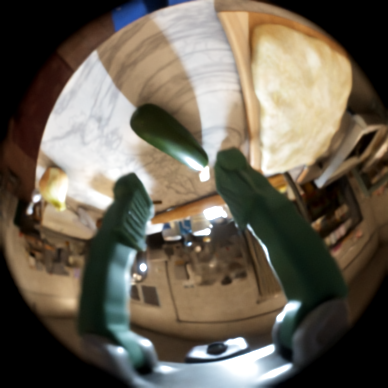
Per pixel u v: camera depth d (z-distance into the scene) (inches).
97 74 2.06
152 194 12.30
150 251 95.28
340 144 6.79
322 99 2.97
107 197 10.72
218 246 76.75
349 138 4.33
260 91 3.68
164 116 4.36
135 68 2.73
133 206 2.22
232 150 2.47
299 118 4.70
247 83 3.83
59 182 4.69
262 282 43.15
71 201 9.24
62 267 51.51
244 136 7.77
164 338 52.06
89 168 6.74
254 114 5.53
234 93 4.82
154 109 4.05
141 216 2.48
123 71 2.62
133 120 4.01
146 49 2.04
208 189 13.82
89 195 9.50
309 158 8.91
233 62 3.18
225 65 3.35
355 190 46.69
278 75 2.63
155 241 85.28
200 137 7.35
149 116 4.00
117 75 2.66
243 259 74.56
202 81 4.10
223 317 57.86
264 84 3.26
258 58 2.20
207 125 6.60
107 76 2.45
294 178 16.35
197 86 4.32
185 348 38.75
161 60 2.76
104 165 7.12
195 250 72.97
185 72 3.56
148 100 4.43
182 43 2.16
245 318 52.15
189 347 40.22
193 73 3.66
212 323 56.41
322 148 7.49
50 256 42.02
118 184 2.27
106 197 10.67
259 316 48.51
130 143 6.39
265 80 3.07
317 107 3.66
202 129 6.81
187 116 5.82
